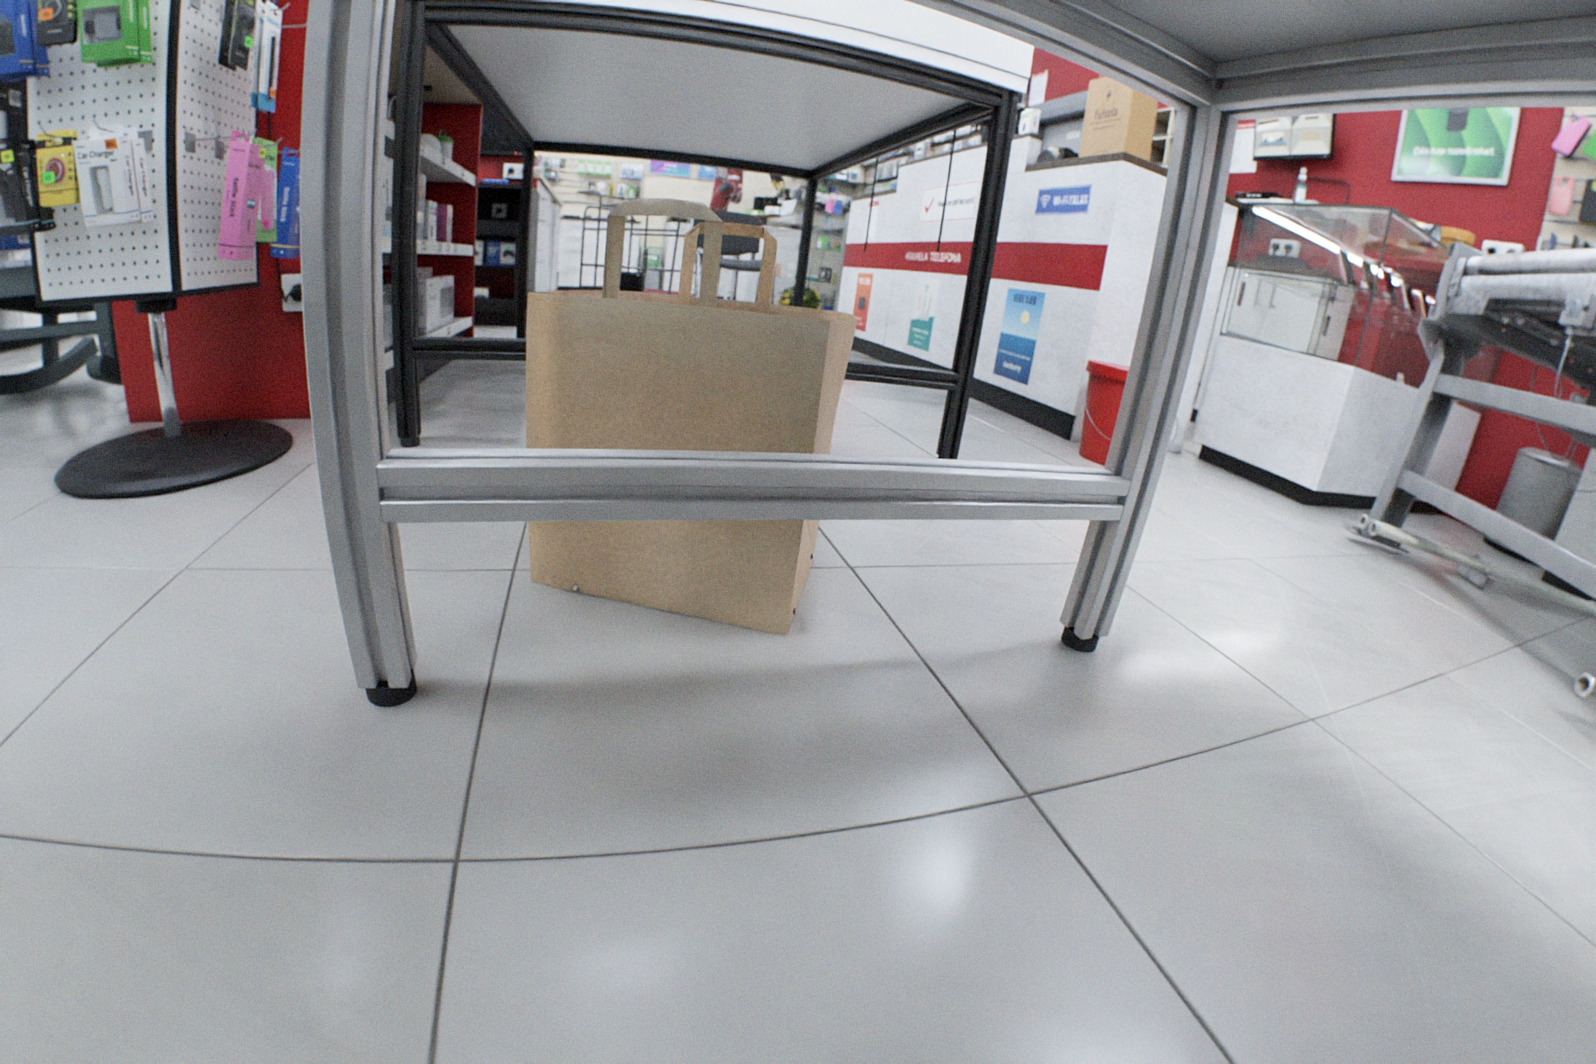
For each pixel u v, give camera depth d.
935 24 1.076
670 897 0.392
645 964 0.343
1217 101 0.503
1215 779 0.544
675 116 1.793
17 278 1.096
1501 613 1.075
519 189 3.072
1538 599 1.218
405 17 0.875
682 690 0.608
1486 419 1.891
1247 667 0.755
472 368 2.067
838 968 0.356
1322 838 0.467
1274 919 0.389
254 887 0.324
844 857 0.442
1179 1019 0.321
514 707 0.547
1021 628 0.800
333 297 0.389
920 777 0.531
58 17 0.497
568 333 0.622
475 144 2.101
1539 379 1.668
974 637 0.766
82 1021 0.209
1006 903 0.411
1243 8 0.382
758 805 0.483
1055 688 0.677
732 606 0.723
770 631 0.727
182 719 0.437
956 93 1.163
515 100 1.624
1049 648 0.759
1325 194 2.488
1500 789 0.518
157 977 0.249
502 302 3.274
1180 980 0.347
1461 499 1.071
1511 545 0.897
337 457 0.425
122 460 0.874
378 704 0.511
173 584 0.618
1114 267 1.834
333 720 0.484
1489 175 1.721
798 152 2.200
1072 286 1.974
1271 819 0.492
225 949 0.280
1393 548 1.444
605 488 0.510
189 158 0.745
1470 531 1.896
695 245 0.792
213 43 0.725
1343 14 0.335
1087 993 0.342
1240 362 1.946
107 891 0.281
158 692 0.457
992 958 0.368
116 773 0.365
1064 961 0.365
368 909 0.335
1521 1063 0.244
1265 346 1.843
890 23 1.060
